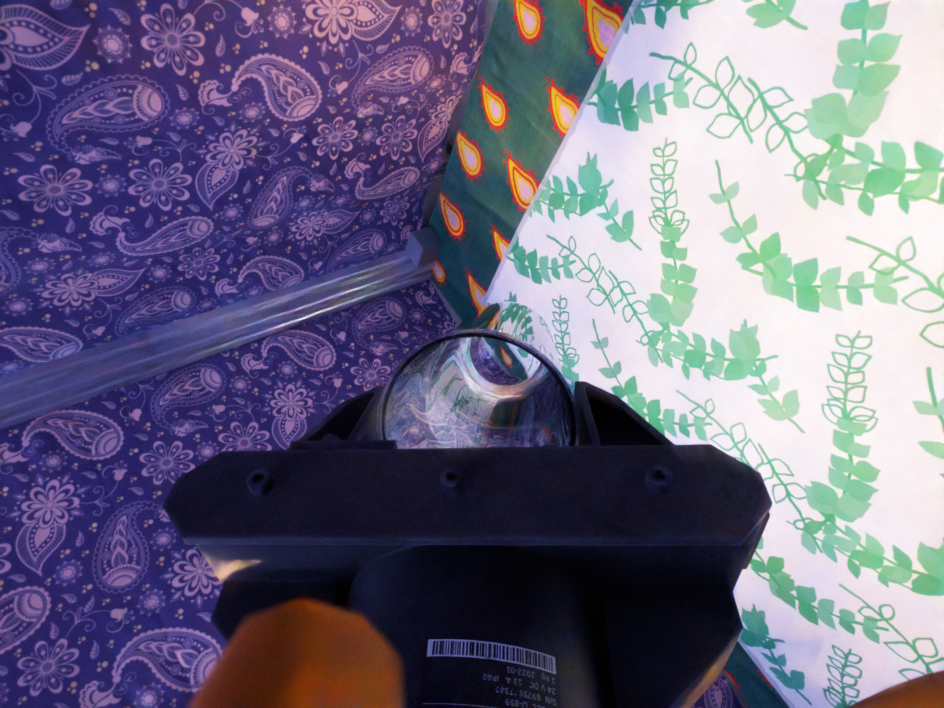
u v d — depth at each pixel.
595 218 0.457
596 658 0.117
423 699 0.098
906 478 0.342
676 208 0.398
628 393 0.497
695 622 0.119
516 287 0.566
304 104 0.435
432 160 0.578
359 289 0.615
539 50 0.443
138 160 0.401
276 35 0.385
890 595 0.376
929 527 0.342
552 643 0.108
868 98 0.292
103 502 0.478
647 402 0.484
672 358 0.447
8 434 0.480
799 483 0.399
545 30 0.432
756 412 0.406
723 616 0.119
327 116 0.461
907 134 0.285
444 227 0.627
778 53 0.316
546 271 0.524
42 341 0.475
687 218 0.394
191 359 0.544
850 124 0.302
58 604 0.431
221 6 0.356
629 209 0.429
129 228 0.436
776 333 0.374
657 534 0.099
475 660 0.101
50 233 0.404
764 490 0.104
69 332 0.484
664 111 0.380
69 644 0.416
